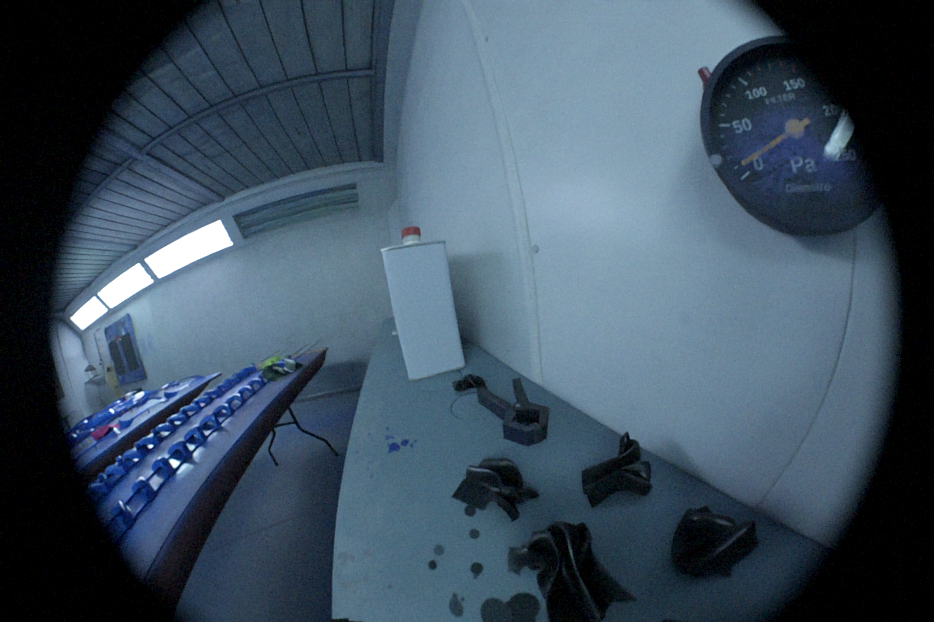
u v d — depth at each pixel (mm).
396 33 391
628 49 57
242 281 1539
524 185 242
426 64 419
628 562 63
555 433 209
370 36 383
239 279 1517
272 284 1718
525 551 59
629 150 110
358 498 143
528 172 226
